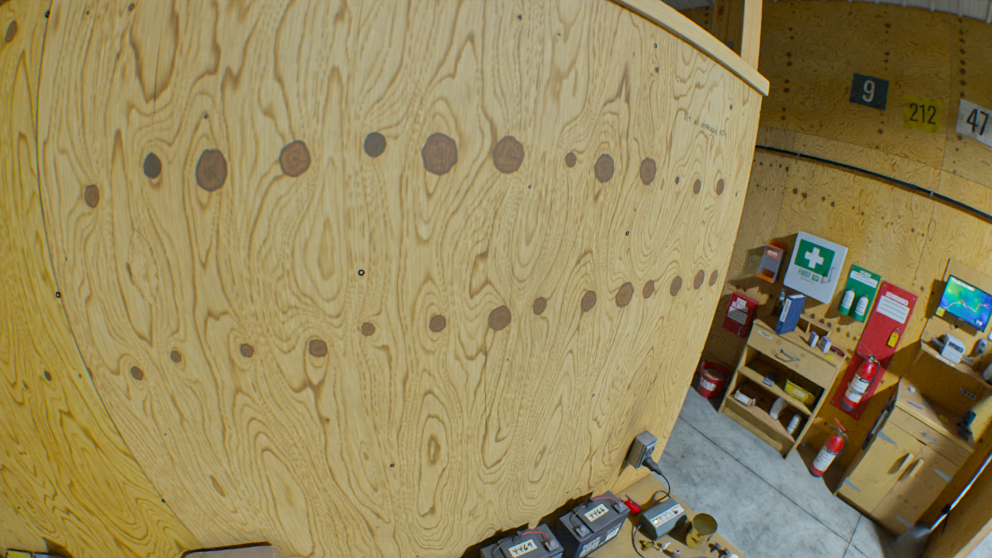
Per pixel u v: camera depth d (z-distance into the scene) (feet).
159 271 0.752
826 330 7.185
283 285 1.059
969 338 4.155
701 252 2.414
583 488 2.893
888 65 4.642
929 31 3.383
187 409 0.935
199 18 0.525
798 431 7.611
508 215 1.471
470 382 1.713
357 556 1.749
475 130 1.241
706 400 9.842
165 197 0.695
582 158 1.555
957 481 4.048
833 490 6.348
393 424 1.550
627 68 1.474
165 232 0.730
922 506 4.112
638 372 2.552
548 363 1.967
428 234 1.311
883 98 5.047
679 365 2.905
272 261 1.007
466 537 2.269
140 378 0.776
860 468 5.615
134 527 0.792
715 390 9.709
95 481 0.635
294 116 0.870
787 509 6.026
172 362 0.859
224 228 0.864
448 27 1.008
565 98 1.380
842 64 5.631
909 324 5.516
